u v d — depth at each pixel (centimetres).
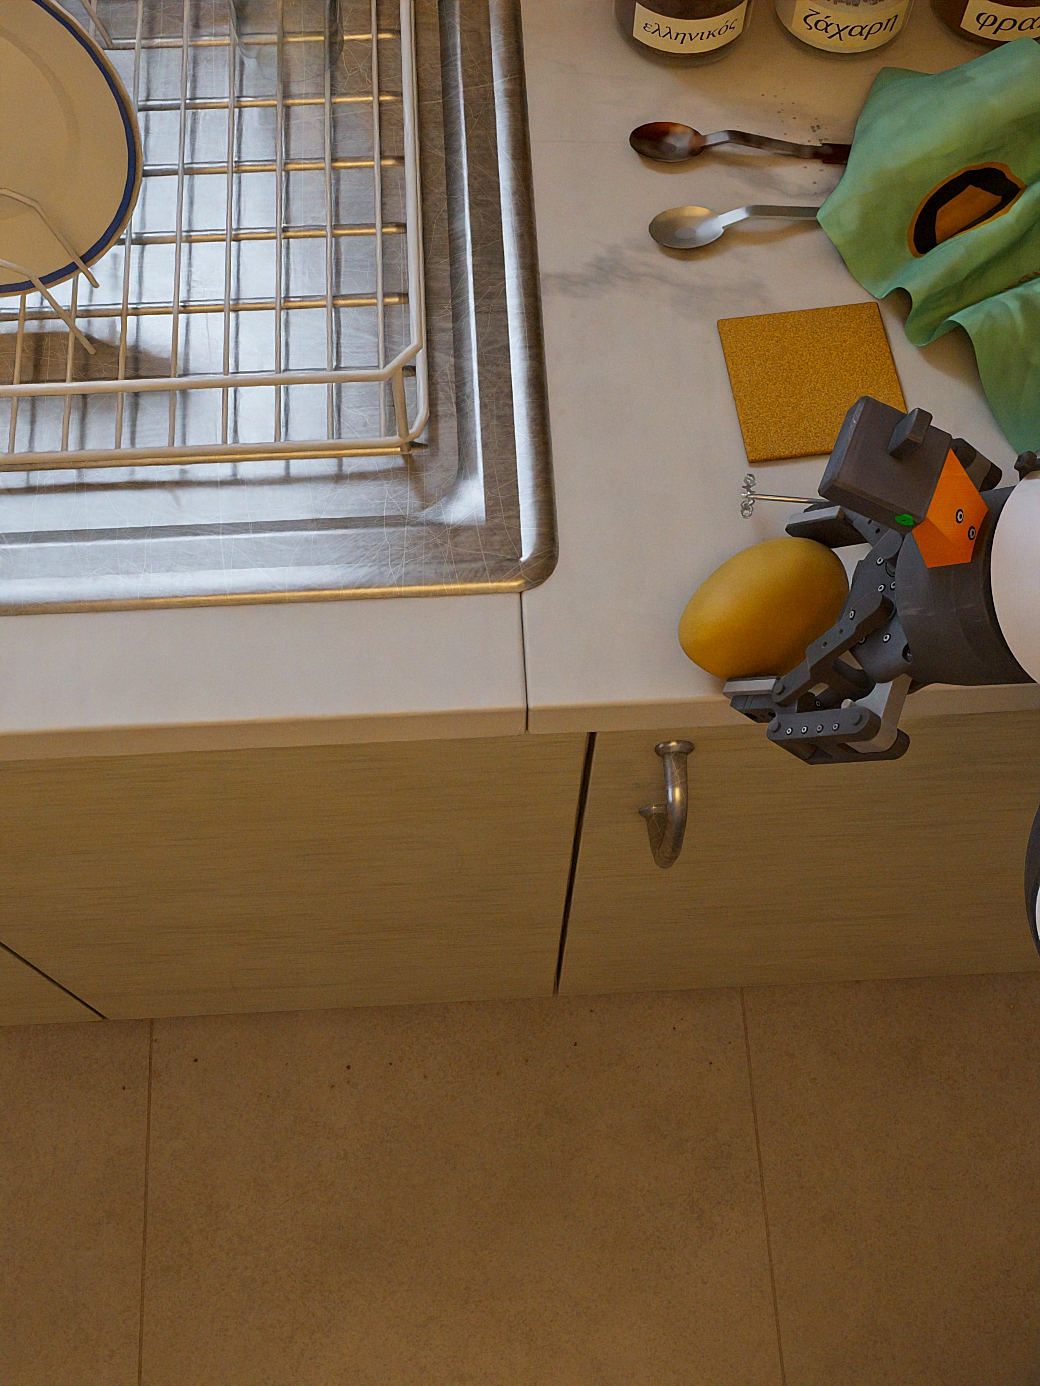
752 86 84.8
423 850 97.2
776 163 82.8
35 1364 142.9
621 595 73.1
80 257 76.8
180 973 127.1
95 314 79.2
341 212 81.9
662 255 80.5
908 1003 155.8
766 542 69.4
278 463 76.2
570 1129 151.0
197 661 71.7
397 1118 151.3
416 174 73.9
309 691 71.2
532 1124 151.2
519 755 81.4
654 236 80.3
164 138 83.7
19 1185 148.8
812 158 82.8
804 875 108.2
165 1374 142.6
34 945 115.2
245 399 77.6
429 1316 144.6
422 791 86.1
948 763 86.6
